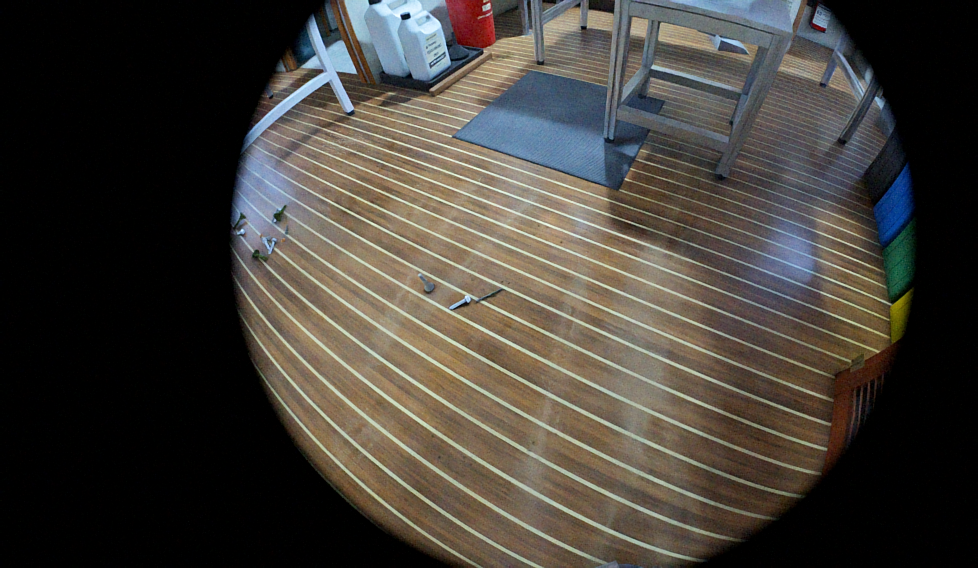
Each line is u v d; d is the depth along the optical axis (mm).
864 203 932
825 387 592
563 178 978
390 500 472
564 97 1276
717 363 635
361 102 1300
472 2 1415
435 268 775
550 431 559
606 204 911
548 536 455
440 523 457
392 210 894
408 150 1069
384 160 1038
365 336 662
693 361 639
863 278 755
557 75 1399
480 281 752
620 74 873
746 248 817
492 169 1002
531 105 1237
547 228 854
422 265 780
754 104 757
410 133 1133
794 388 596
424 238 832
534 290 739
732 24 643
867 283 745
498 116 1187
